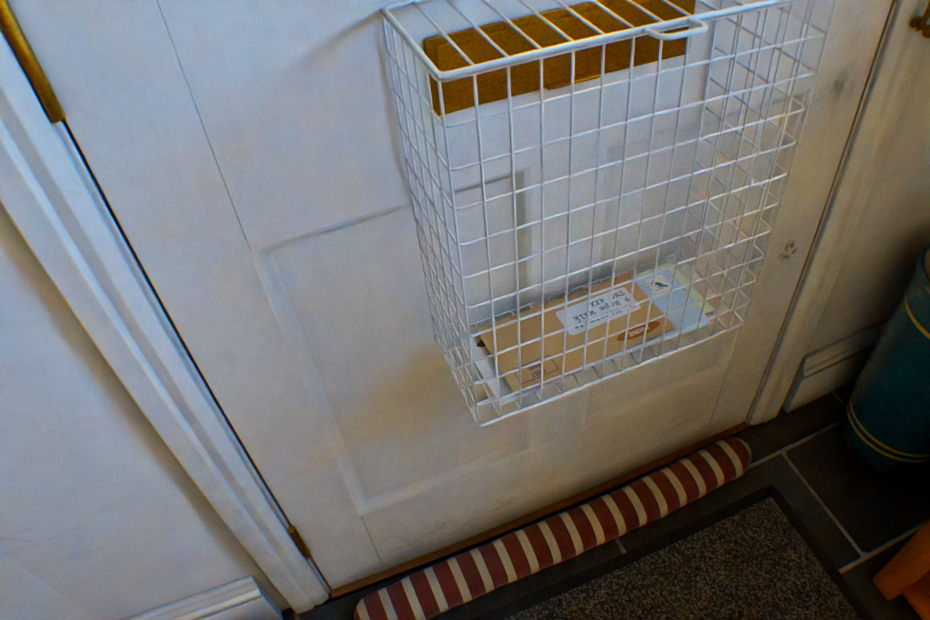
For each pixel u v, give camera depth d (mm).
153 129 550
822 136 870
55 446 742
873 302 1264
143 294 645
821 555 1179
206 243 643
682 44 679
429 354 893
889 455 1222
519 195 759
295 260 713
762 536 1216
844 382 1425
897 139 939
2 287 589
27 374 663
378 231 728
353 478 1014
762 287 1064
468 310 863
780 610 1117
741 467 1280
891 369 1133
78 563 902
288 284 731
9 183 513
